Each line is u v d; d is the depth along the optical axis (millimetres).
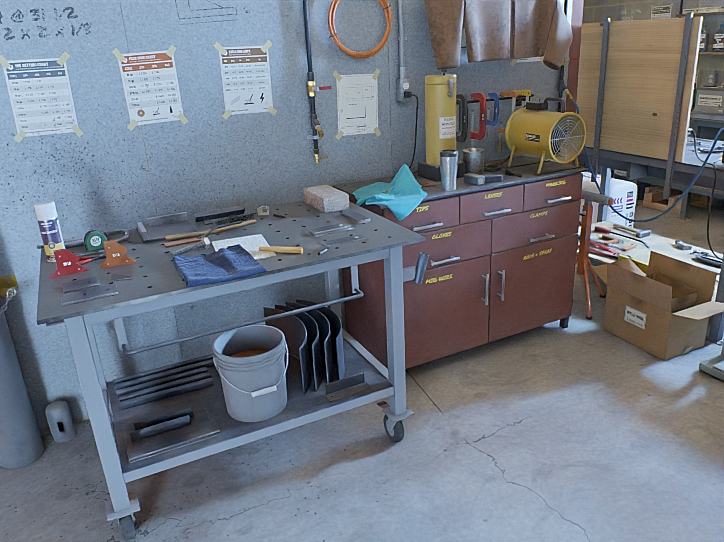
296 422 2097
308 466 2288
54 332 2471
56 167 2288
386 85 2826
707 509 1965
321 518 2029
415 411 2596
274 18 2494
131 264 1917
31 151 2231
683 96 2882
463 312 2848
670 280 3064
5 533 2019
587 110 3442
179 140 2469
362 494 2130
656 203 5313
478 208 2696
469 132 3127
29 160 2237
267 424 2060
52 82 2194
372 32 2712
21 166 2231
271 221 2312
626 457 2237
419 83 2903
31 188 2269
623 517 1957
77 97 2248
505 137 3027
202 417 2112
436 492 2120
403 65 2798
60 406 2470
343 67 2700
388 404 2437
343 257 1903
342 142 2811
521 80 3179
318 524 2004
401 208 2477
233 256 1895
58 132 2254
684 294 2986
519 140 2951
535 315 3087
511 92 3019
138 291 1693
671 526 1907
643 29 3002
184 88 2416
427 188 2697
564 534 1905
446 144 2787
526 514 1997
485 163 3172
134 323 2617
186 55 2381
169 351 2732
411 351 2772
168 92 2392
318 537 1950
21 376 2313
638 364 2861
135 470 1867
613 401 2585
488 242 2786
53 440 2517
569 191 2928
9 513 2111
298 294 2952
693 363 2840
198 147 2514
